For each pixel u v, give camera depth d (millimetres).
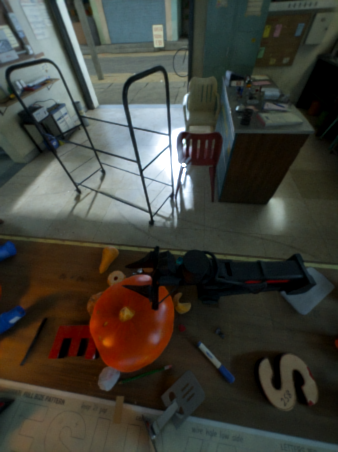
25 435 454
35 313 644
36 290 698
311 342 553
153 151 2854
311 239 1690
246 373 514
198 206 2034
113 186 2336
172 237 1777
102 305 469
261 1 2384
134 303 462
